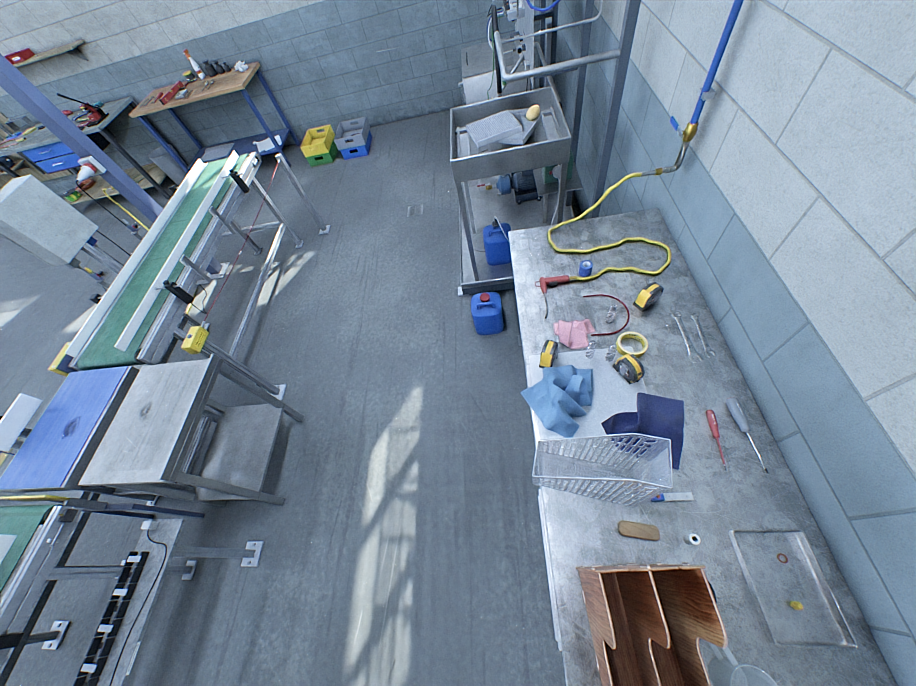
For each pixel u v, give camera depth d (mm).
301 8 3471
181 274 2144
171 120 4363
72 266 2196
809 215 785
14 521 1438
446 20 3544
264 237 3590
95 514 2285
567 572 899
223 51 3768
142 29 3614
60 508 1435
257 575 1888
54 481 1504
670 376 1111
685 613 695
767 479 918
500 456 1960
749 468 938
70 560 2150
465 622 1601
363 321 2704
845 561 785
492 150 1856
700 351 1134
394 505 1936
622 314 1263
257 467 1963
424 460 2035
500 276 2519
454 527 1818
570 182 2178
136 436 1551
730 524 884
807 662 736
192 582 1936
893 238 623
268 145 4210
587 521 949
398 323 2623
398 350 2490
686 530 895
